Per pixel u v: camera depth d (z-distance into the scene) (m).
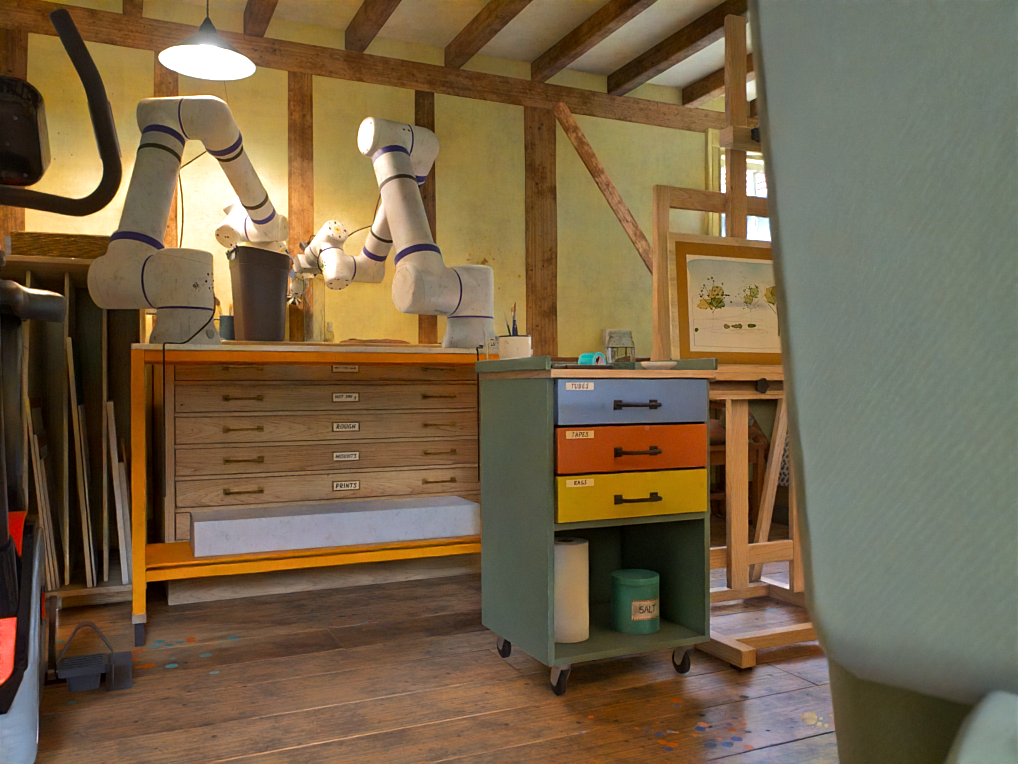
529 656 2.228
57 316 1.914
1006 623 0.312
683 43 3.799
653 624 2.087
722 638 2.185
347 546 2.597
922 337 0.351
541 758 1.615
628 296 4.455
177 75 3.523
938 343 0.343
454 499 2.905
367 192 3.869
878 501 0.376
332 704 1.896
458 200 4.055
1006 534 0.312
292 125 3.720
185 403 2.778
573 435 1.890
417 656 2.233
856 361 0.389
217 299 3.519
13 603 1.494
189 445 2.783
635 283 4.473
